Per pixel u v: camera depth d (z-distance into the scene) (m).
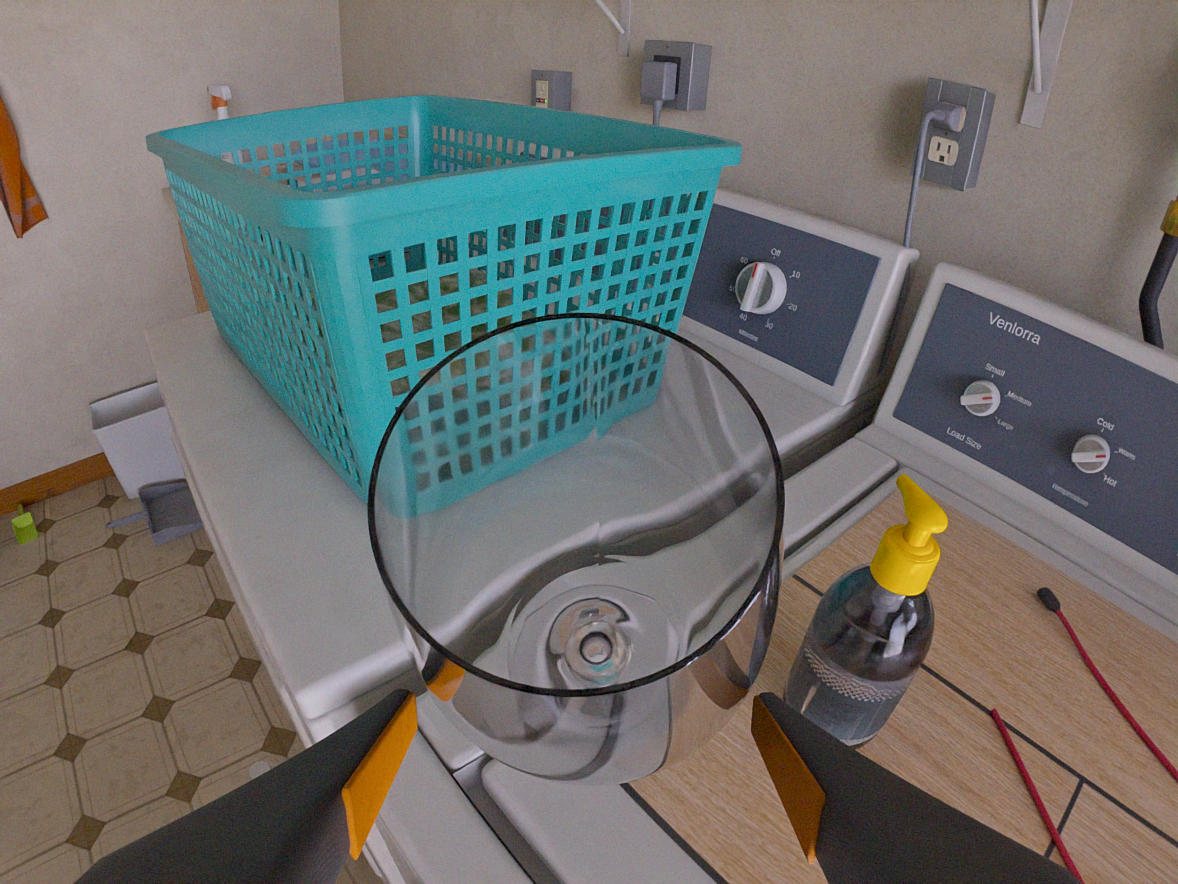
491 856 0.289
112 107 1.473
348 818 0.090
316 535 0.477
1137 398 0.453
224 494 0.510
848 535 0.499
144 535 1.722
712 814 0.310
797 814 0.096
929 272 0.737
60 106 1.380
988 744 0.336
